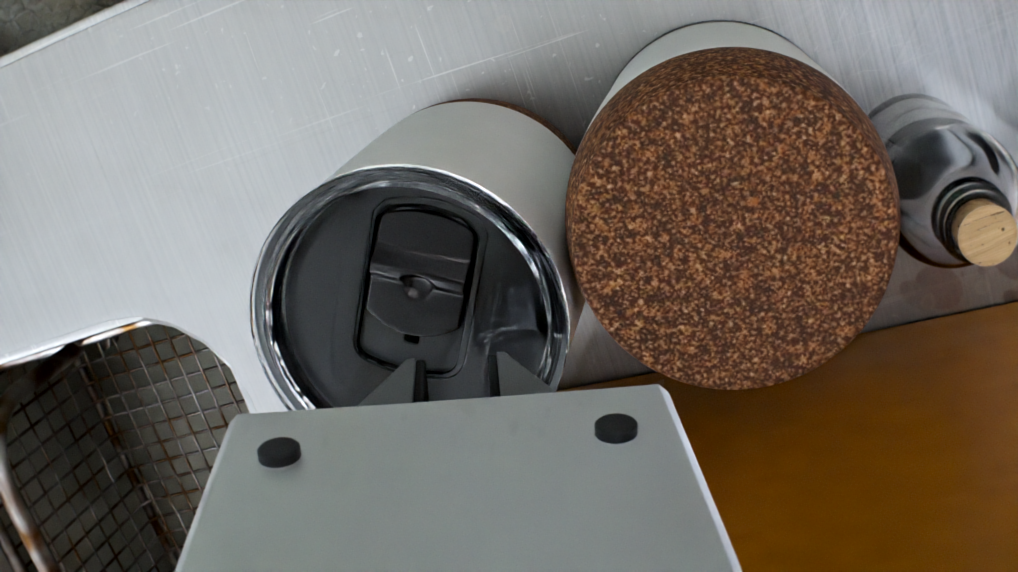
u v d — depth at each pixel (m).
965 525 0.241
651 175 0.243
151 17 0.365
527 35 0.350
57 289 0.405
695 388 0.357
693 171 0.241
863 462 0.282
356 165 0.265
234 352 0.403
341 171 0.267
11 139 0.388
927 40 0.332
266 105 0.370
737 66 0.238
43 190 0.393
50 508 0.594
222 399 0.641
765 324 0.250
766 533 0.263
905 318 0.362
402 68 0.359
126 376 0.647
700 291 0.250
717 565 0.120
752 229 0.244
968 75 0.333
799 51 0.298
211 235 0.388
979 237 0.249
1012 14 0.325
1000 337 0.330
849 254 0.242
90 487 0.631
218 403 0.643
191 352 0.620
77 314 0.407
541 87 0.355
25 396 0.445
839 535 0.253
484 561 0.124
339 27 0.358
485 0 0.348
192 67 0.369
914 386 0.315
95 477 0.638
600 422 0.150
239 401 0.625
